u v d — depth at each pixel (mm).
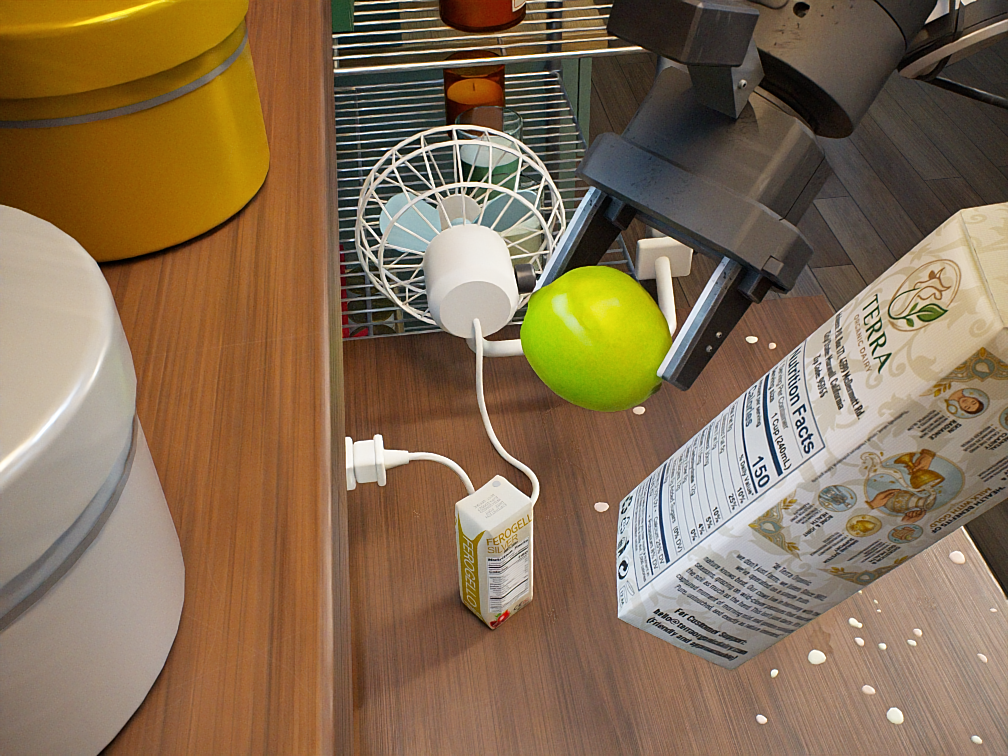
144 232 211
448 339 988
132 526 129
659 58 887
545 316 480
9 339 117
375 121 1582
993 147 3008
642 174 490
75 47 183
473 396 928
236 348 194
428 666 725
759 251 459
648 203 485
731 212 462
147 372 189
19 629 113
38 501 107
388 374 952
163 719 138
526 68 1559
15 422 107
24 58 182
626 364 473
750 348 970
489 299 827
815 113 478
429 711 699
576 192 2876
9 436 106
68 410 110
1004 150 2995
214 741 135
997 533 1965
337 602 159
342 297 1484
